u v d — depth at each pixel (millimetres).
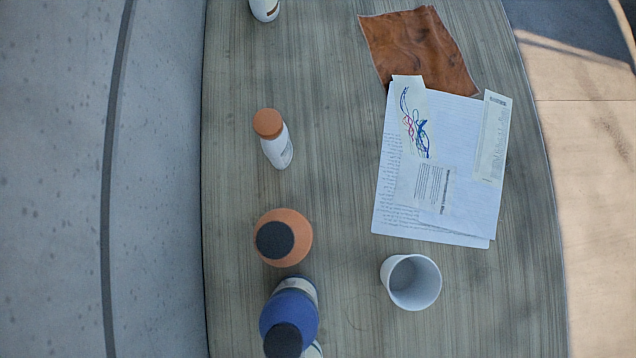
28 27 166
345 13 566
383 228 484
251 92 534
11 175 154
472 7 569
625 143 1388
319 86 535
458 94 529
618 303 1219
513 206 488
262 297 466
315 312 316
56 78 196
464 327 450
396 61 543
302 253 315
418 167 502
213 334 454
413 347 446
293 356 248
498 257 472
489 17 564
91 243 228
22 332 146
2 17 146
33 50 172
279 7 571
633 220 1302
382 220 486
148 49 346
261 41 555
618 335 1188
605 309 1216
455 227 479
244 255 479
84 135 230
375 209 490
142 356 273
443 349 444
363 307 461
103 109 258
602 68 1482
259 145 515
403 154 506
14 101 158
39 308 162
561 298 453
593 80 1466
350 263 475
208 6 575
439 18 562
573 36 1525
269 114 355
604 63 1489
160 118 376
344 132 517
